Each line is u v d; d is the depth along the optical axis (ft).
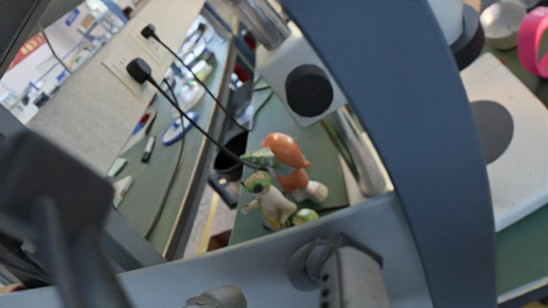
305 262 0.369
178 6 2.532
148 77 1.700
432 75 0.187
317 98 0.724
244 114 5.846
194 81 3.594
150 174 2.868
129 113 1.612
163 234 1.947
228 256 0.561
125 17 4.722
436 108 0.197
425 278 0.315
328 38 0.245
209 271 0.617
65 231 0.198
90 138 1.424
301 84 0.732
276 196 0.927
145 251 1.102
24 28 0.537
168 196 2.267
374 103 0.245
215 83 3.100
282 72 0.809
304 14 0.247
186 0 2.696
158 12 2.283
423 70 0.192
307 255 0.374
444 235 0.240
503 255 0.319
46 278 1.047
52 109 1.396
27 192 0.190
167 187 2.340
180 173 2.370
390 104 0.233
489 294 0.198
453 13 0.393
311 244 0.388
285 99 0.847
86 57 14.394
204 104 2.960
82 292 0.193
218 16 3.918
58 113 1.401
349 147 0.823
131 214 2.576
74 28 27.868
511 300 0.249
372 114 0.252
